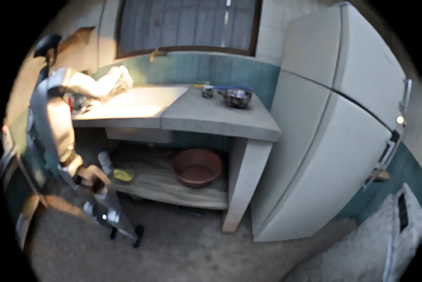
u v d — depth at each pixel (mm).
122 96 712
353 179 514
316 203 626
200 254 873
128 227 707
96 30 497
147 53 739
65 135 296
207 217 1123
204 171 1066
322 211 686
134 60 766
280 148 756
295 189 558
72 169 363
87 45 565
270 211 776
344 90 283
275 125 494
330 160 449
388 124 295
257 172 630
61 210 761
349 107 312
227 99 552
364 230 309
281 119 762
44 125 190
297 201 608
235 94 633
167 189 903
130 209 1053
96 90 323
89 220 840
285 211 661
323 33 281
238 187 695
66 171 339
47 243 389
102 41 594
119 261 681
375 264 112
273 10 519
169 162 1103
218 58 791
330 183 530
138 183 901
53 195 824
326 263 416
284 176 673
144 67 811
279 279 722
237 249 927
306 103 501
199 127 476
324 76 358
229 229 999
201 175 1032
